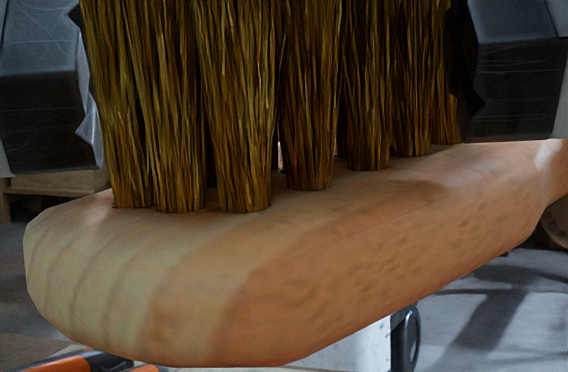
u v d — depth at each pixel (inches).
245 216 4.36
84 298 4.17
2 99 4.50
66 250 4.30
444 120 5.62
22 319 133.71
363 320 4.36
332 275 4.13
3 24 4.62
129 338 4.11
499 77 4.60
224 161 4.37
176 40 4.32
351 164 5.13
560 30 4.44
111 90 4.45
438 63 5.54
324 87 4.69
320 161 4.73
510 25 4.52
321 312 4.10
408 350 110.69
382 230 4.40
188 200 4.46
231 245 4.09
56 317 4.37
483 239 5.03
